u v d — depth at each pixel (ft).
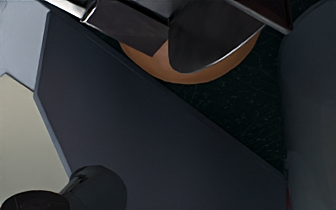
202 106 1.475
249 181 1.487
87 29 1.355
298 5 1.324
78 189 0.699
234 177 1.457
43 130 1.486
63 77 1.245
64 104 1.214
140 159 1.282
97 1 0.851
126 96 1.340
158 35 0.876
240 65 1.410
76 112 1.226
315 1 1.319
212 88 1.446
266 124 1.505
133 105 1.342
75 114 1.221
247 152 1.534
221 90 1.449
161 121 1.378
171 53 0.819
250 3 0.635
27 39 1.348
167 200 1.280
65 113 1.206
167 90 1.440
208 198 1.365
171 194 1.296
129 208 1.204
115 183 0.722
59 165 1.548
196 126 1.450
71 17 1.339
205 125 1.474
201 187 1.366
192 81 1.208
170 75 1.196
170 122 1.396
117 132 1.274
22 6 1.303
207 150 1.437
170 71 1.188
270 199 1.509
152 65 1.188
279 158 1.565
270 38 1.370
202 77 1.200
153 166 1.298
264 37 1.369
